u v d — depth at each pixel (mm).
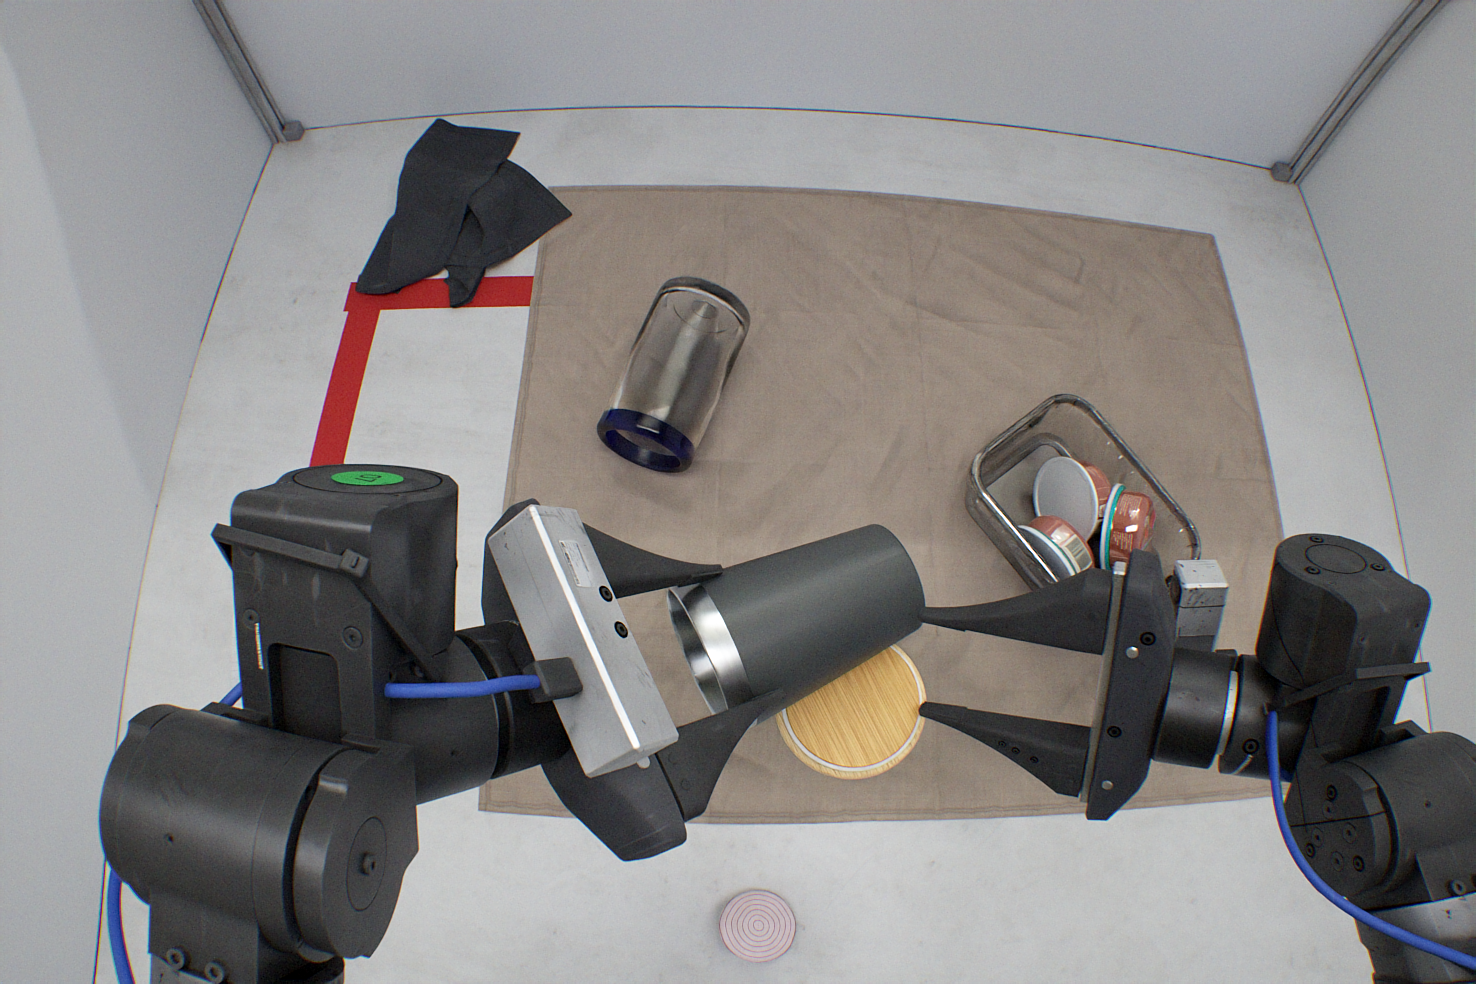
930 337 789
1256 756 335
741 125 885
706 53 821
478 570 715
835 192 850
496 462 749
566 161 869
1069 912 611
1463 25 597
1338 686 283
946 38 779
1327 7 651
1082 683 675
